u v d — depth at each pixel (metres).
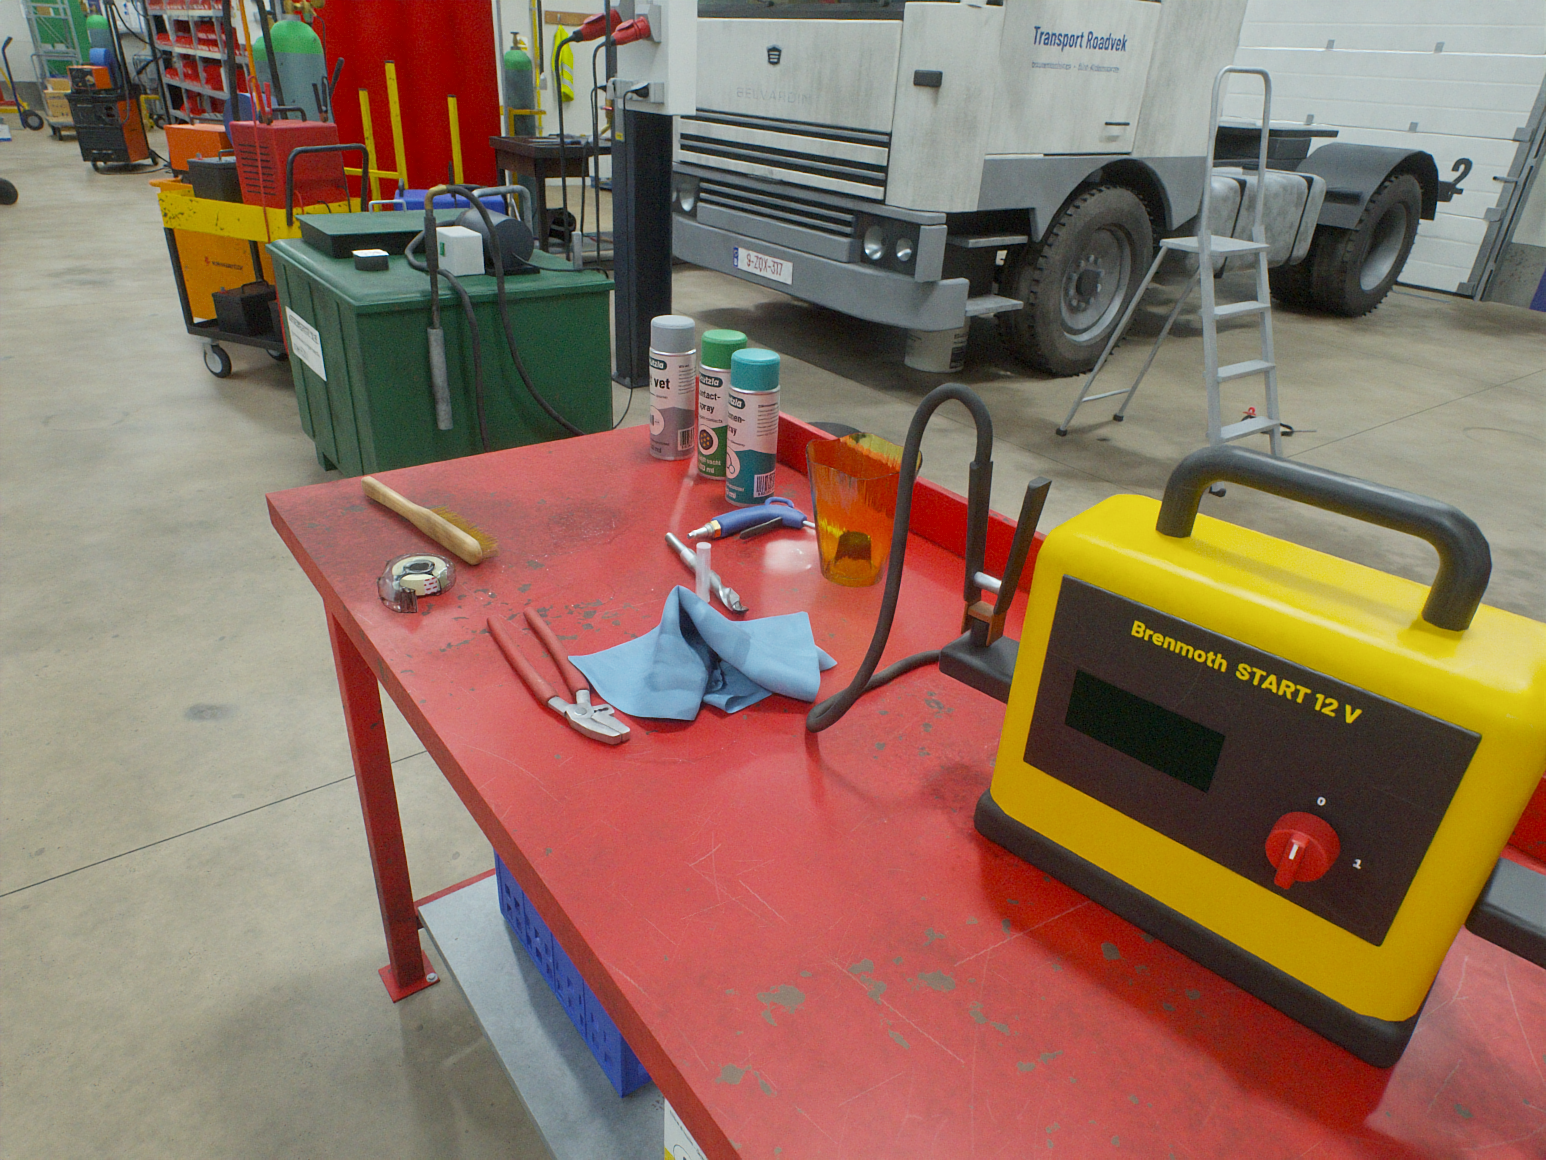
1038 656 0.687
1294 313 7.090
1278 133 6.815
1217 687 0.600
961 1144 0.557
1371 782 0.554
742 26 4.856
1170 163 5.024
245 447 3.838
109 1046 1.570
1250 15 8.702
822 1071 0.593
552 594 1.092
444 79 6.886
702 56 5.166
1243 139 6.960
